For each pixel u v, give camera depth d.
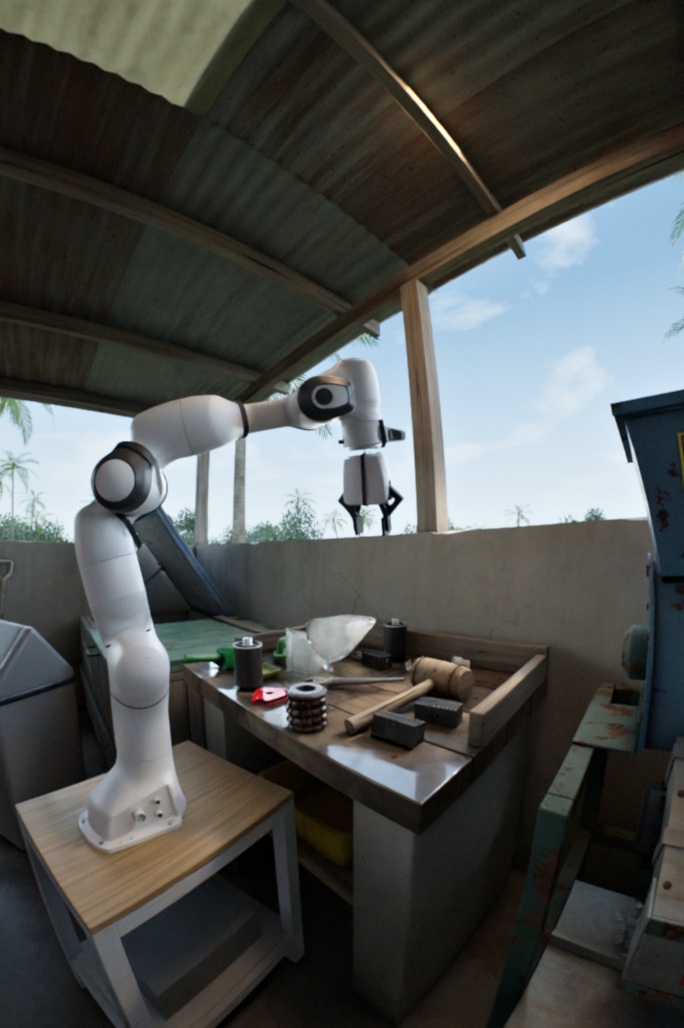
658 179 0.879
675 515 0.409
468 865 0.625
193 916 0.574
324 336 1.849
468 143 0.917
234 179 1.038
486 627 1.098
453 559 1.205
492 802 0.707
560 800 0.371
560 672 0.911
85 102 0.630
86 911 0.314
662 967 0.166
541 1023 0.247
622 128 0.727
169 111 0.734
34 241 1.075
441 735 0.638
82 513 0.560
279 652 1.135
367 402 0.688
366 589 1.486
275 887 0.891
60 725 1.101
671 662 0.373
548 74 0.625
